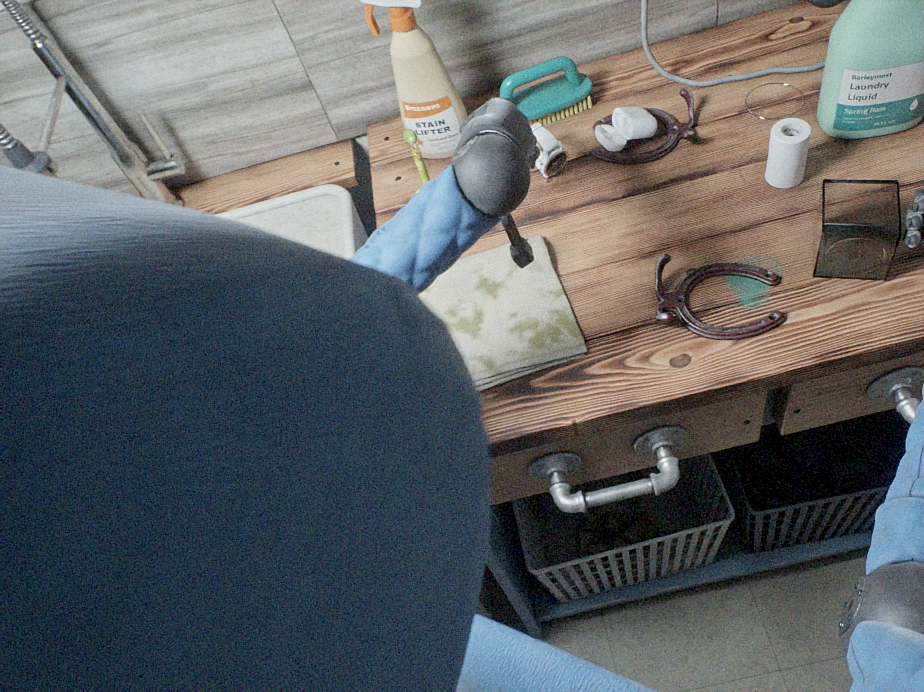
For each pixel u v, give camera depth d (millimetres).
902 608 449
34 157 883
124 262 63
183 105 1130
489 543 1151
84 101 1039
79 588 52
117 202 78
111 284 59
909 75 894
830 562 1554
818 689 1434
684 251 932
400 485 91
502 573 1252
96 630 55
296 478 72
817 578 1542
